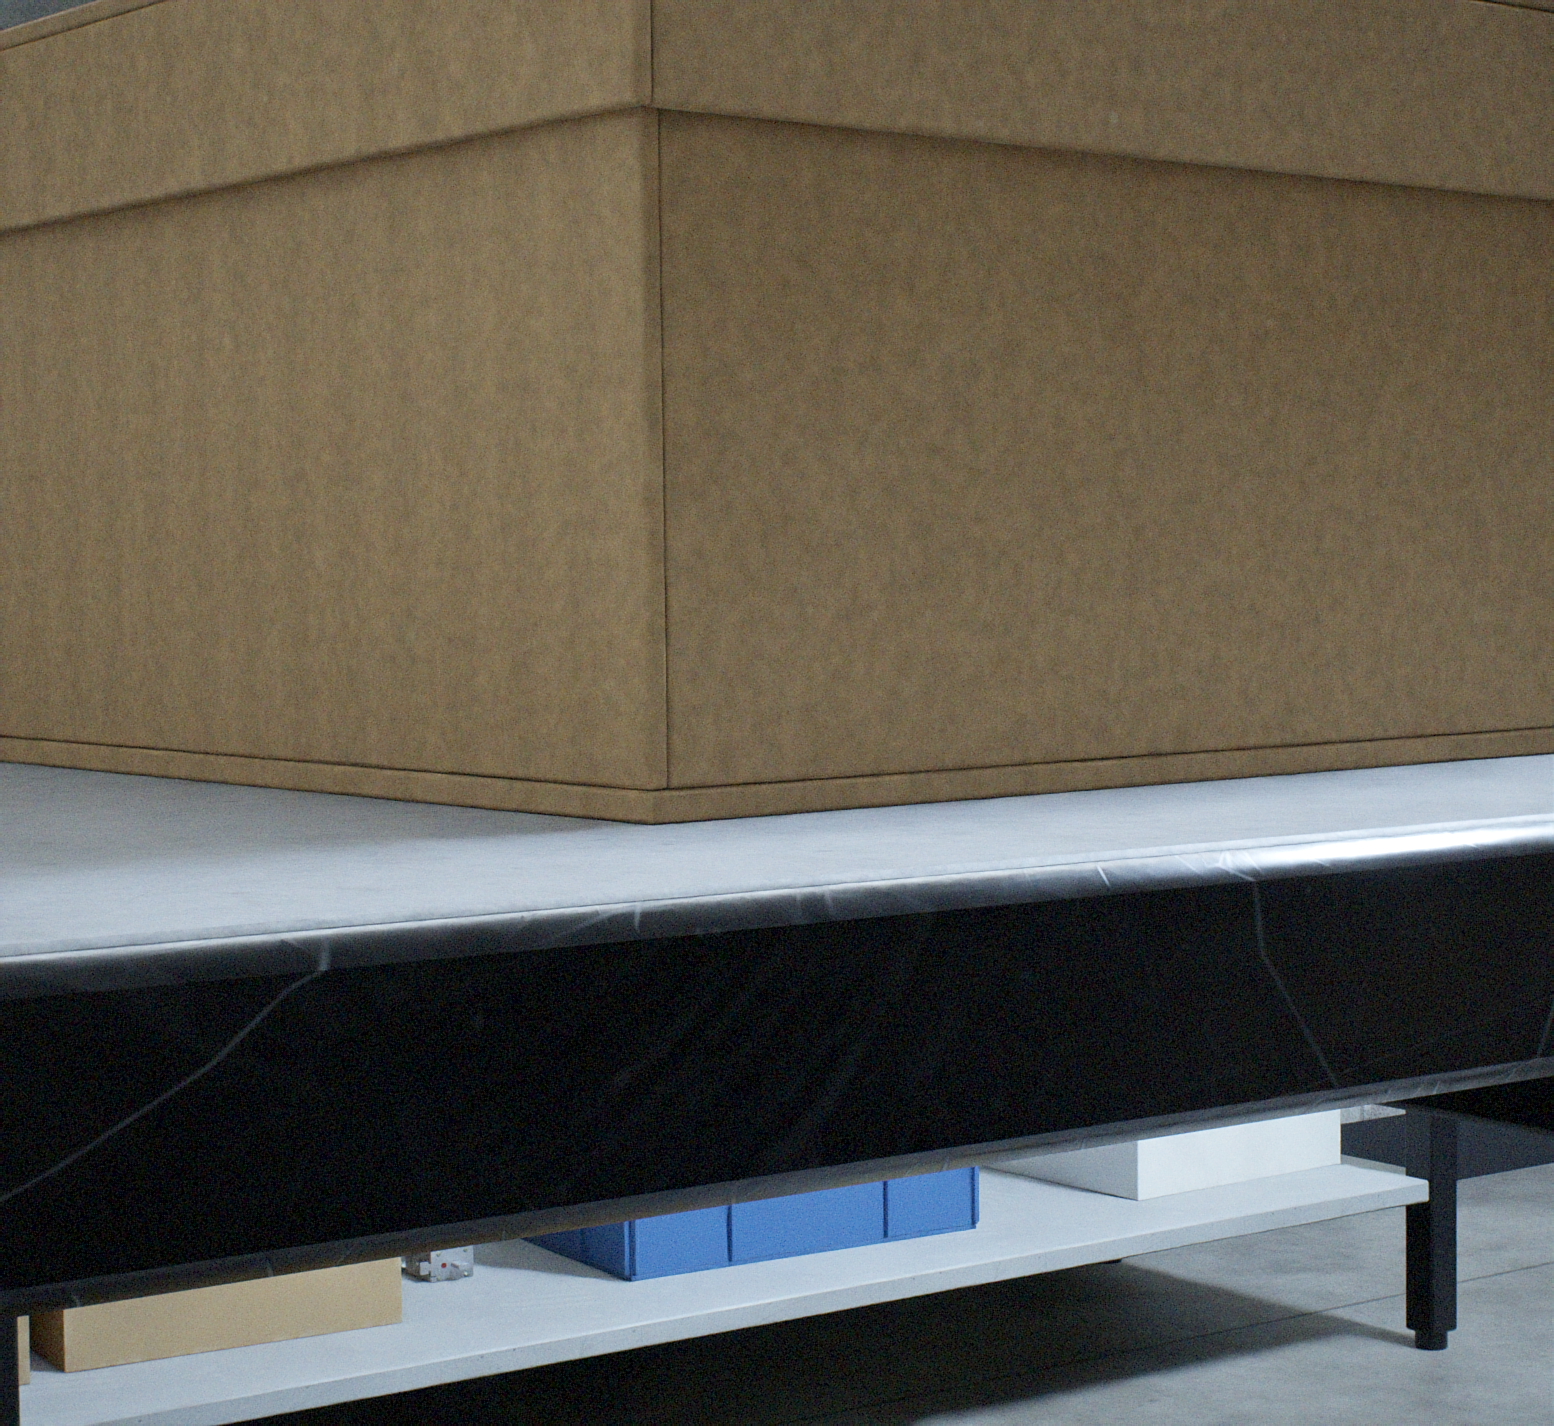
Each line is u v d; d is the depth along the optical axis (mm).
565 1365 3227
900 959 299
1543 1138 4217
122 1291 256
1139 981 317
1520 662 459
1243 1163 3233
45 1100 249
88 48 449
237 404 427
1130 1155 3149
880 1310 3447
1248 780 418
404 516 395
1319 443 429
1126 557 406
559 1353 2620
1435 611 446
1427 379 443
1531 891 351
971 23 381
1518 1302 3449
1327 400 430
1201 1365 3197
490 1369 2582
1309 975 331
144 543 449
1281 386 424
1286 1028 329
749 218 364
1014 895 308
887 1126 299
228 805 396
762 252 366
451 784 389
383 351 398
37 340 473
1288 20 417
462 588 386
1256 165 414
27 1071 248
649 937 282
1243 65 412
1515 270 455
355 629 406
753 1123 290
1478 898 346
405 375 394
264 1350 2587
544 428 371
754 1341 3317
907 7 374
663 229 357
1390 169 431
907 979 300
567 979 277
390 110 387
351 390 404
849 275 374
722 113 358
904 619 382
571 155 364
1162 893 318
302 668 416
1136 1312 3424
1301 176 425
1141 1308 3442
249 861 320
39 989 249
